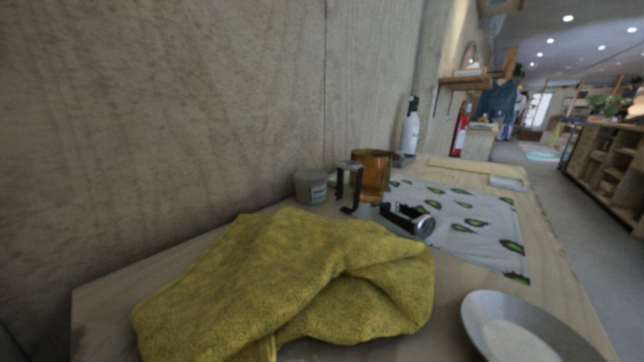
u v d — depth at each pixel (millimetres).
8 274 190
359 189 342
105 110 214
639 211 1842
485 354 143
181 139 273
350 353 156
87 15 192
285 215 280
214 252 256
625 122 2589
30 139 183
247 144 351
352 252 193
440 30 807
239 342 134
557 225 1962
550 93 11076
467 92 2490
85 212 219
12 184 181
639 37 3733
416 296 175
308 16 390
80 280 228
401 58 767
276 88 371
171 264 242
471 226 327
